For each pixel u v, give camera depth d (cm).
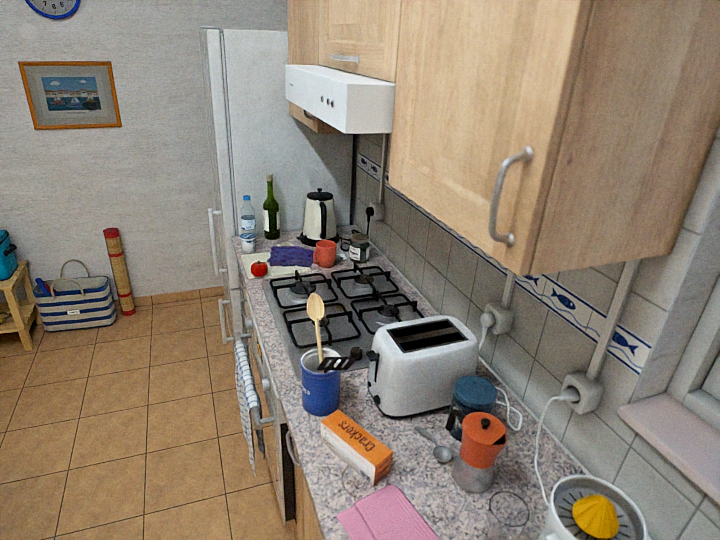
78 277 297.5
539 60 57.5
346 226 229.2
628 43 55.0
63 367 259.3
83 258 293.2
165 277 318.7
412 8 85.7
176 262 316.7
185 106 274.4
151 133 274.5
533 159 60.9
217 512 185.6
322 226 195.8
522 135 62.3
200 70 268.5
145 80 260.7
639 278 84.2
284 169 206.8
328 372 108.2
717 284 81.0
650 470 86.4
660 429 83.7
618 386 91.6
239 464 207.3
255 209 210.6
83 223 283.7
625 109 59.6
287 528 181.1
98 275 301.6
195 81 270.2
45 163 261.5
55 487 190.8
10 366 257.3
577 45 52.9
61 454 206.1
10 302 254.7
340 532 87.5
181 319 308.9
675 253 77.0
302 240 207.6
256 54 181.4
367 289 171.3
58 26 234.9
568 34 52.6
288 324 143.3
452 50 75.4
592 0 51.1
